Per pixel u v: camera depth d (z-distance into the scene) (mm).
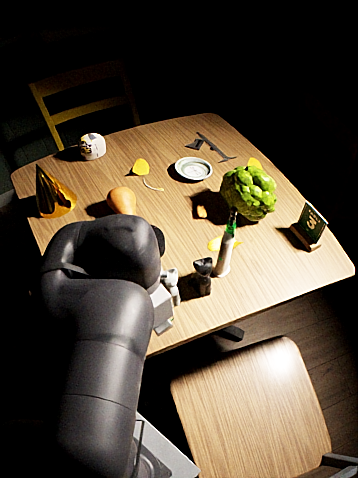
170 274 597
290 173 1131
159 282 423
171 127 778
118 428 287
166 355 1444
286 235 667
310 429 868
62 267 340
